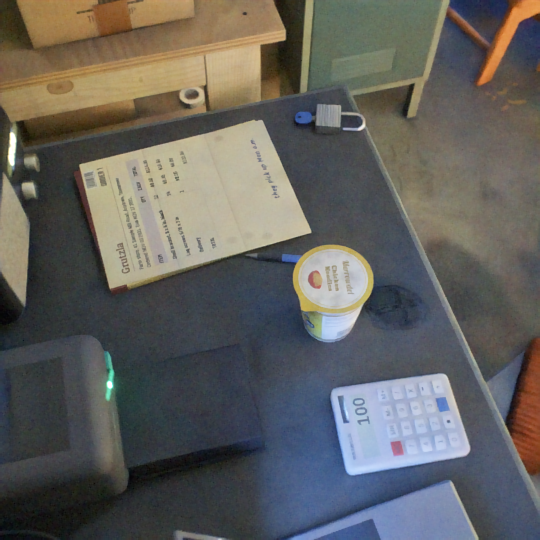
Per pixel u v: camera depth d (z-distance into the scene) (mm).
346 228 961
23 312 890
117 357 858
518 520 761
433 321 887
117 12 972
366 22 1703
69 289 908
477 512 765
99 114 1659
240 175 992
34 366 717
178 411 775
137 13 985
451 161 1988
